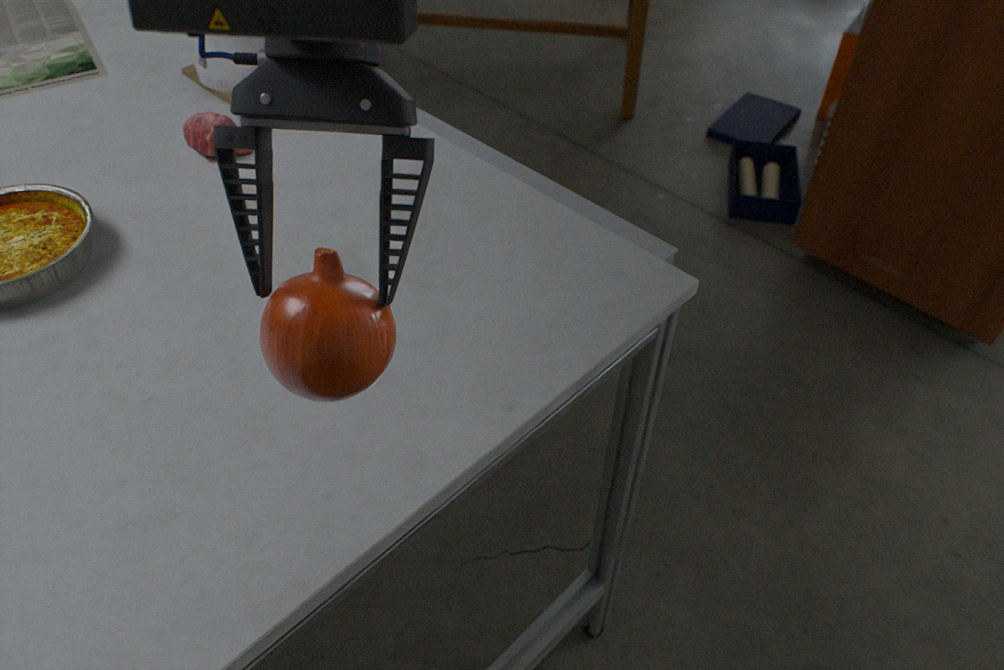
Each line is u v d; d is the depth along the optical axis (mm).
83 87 1173
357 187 1002
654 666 1441
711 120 2768
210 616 608
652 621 1501
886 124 1844
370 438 728
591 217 967
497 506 1674
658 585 1552
